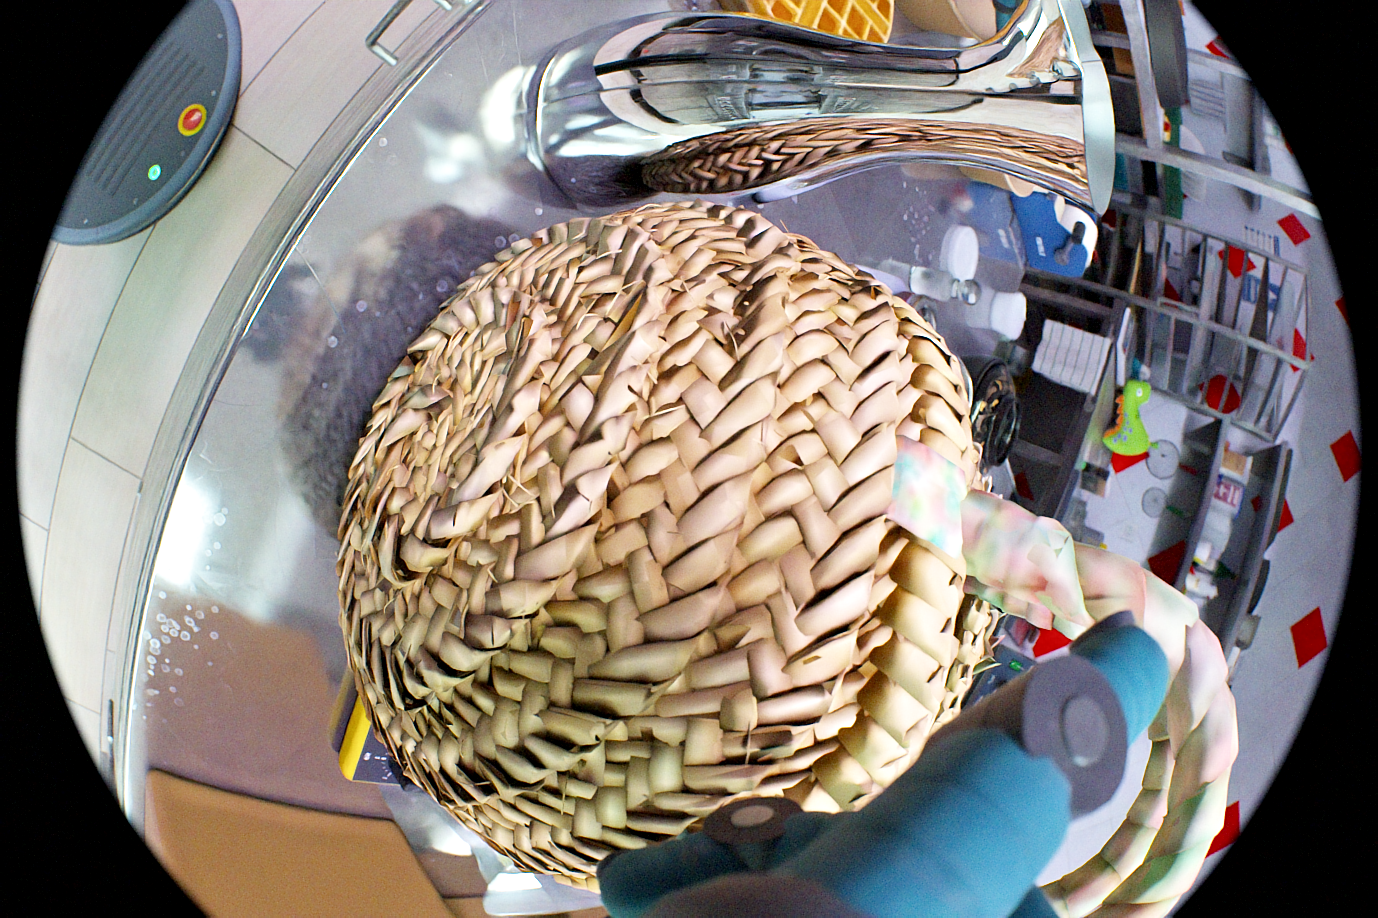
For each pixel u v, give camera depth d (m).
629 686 0.114
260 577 0.250
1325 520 1.381
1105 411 1.867
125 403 0.714
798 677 0.113
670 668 0.113
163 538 0.206
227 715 0.245
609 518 0.128
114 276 0.630
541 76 0.267
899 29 0.434
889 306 0.150
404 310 0.268
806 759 0.115
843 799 0.111
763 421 0.124
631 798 0.117
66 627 0.649
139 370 0.722
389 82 0.310
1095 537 2.017
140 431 0.751
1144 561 1.960
